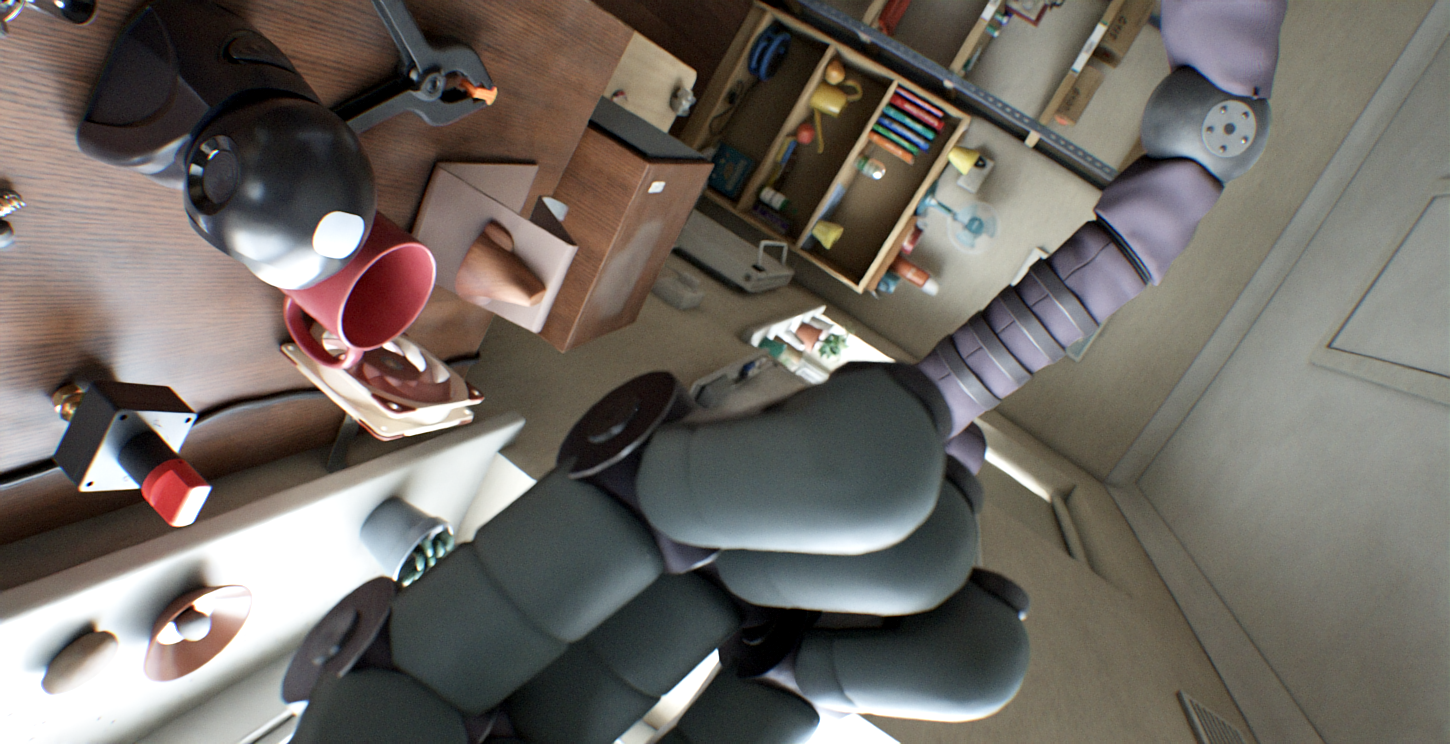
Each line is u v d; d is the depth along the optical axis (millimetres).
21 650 361
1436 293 1645
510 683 64
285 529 550
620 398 69
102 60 295
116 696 459
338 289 412
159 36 290
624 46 691
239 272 445
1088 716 1031
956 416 625
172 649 480
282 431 575
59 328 348
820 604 67
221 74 286
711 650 77
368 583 69
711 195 3039
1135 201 535
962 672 63
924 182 2769
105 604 406
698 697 80
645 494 61
